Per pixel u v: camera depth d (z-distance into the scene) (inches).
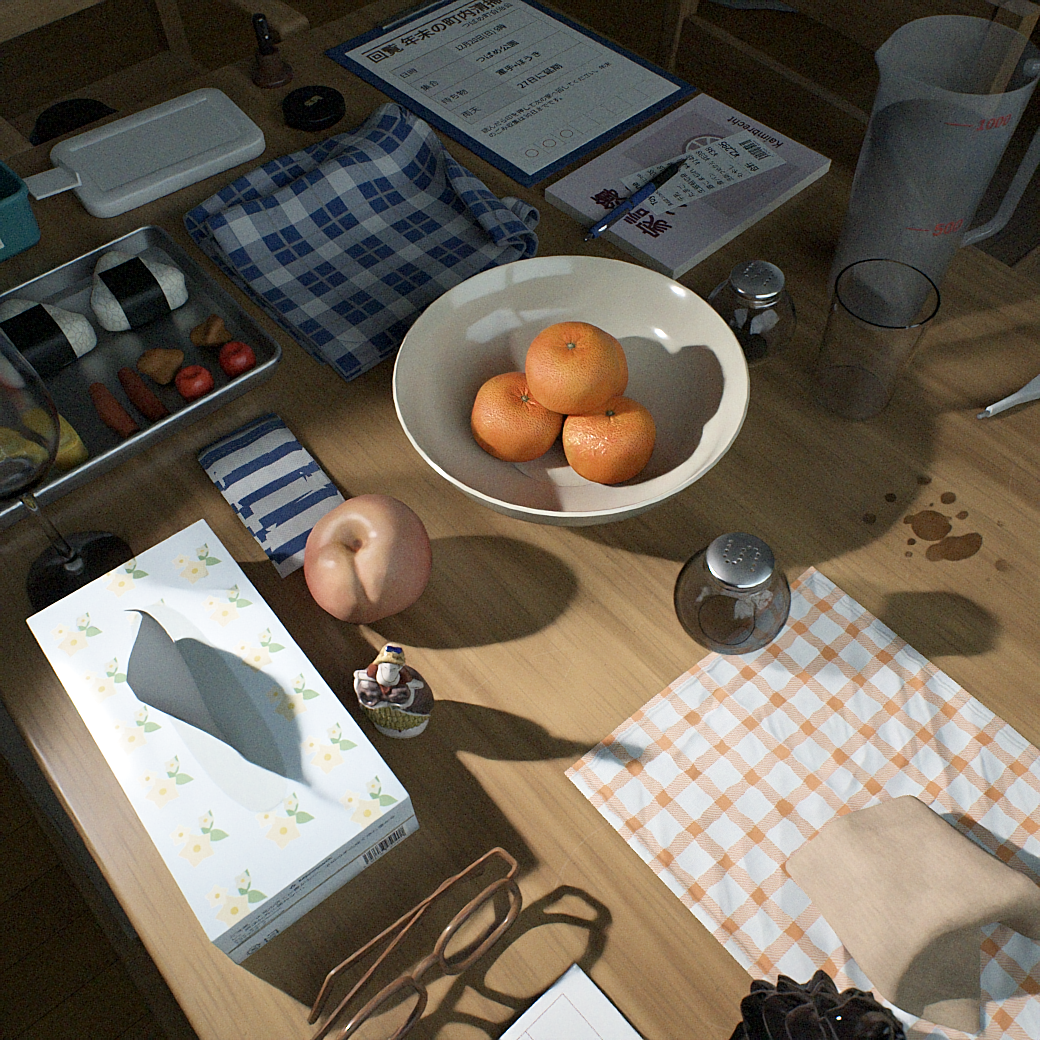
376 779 20.39
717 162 34.60
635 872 21.17
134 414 28.81
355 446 28.15
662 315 28.28
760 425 28.29
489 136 36.33
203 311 31.26
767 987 18.72
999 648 24.06
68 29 94.64
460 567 25.72
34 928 47.23
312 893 20.32
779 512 26.52
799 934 20.32
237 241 31.93
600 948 20.30
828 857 20.69
